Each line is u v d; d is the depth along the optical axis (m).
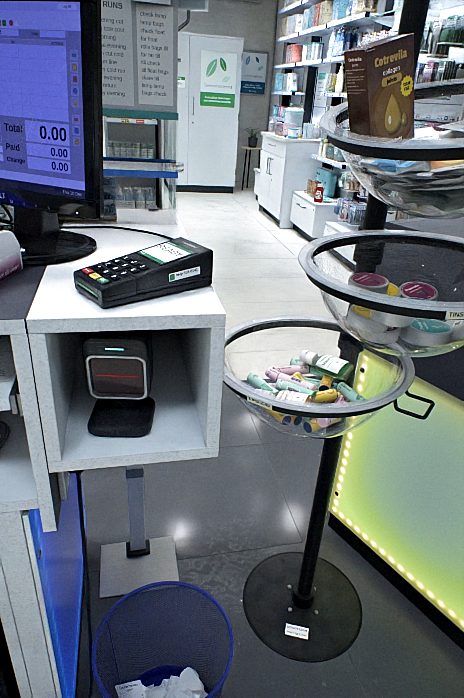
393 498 1.348
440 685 1.190
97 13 0.585
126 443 0.694
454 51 3.184
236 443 1.970
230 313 3.147
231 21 6.585
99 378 0.686
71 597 1.081
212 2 6.440
